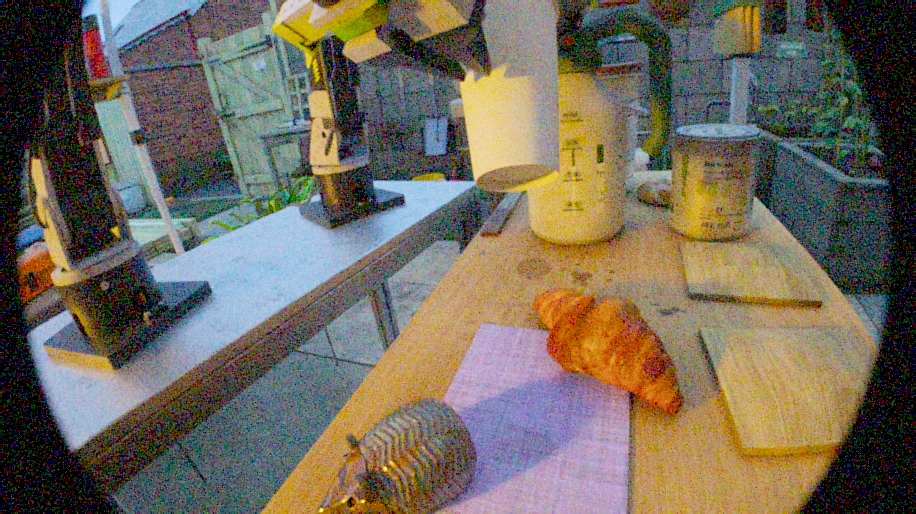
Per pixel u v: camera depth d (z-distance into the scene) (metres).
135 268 0.354
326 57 0.522
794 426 0.197
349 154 0.657
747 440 0.202
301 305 0.392
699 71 2.365
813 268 0.361
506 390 0.283
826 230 1.346
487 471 0.224
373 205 0.613
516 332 0.345
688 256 0.409
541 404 0.266
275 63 3.551
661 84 0.425
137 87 4.921
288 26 0.230
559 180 0.463
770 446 0.195
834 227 1.301
